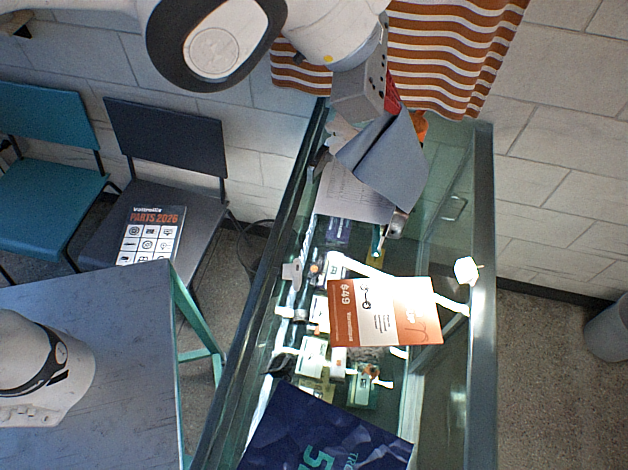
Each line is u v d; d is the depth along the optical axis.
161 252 1.399
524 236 1.524
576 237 1.459
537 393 1.624
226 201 1.553
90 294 0.854
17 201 1.514
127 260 1.377
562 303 1.846
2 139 1.715
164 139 1.393
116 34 1.178
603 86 0.970
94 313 0.831
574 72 0.960
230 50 0.302
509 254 1.643
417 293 0.815
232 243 1.961
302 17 0.323
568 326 1.785
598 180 1.216
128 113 1.347
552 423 1.563
